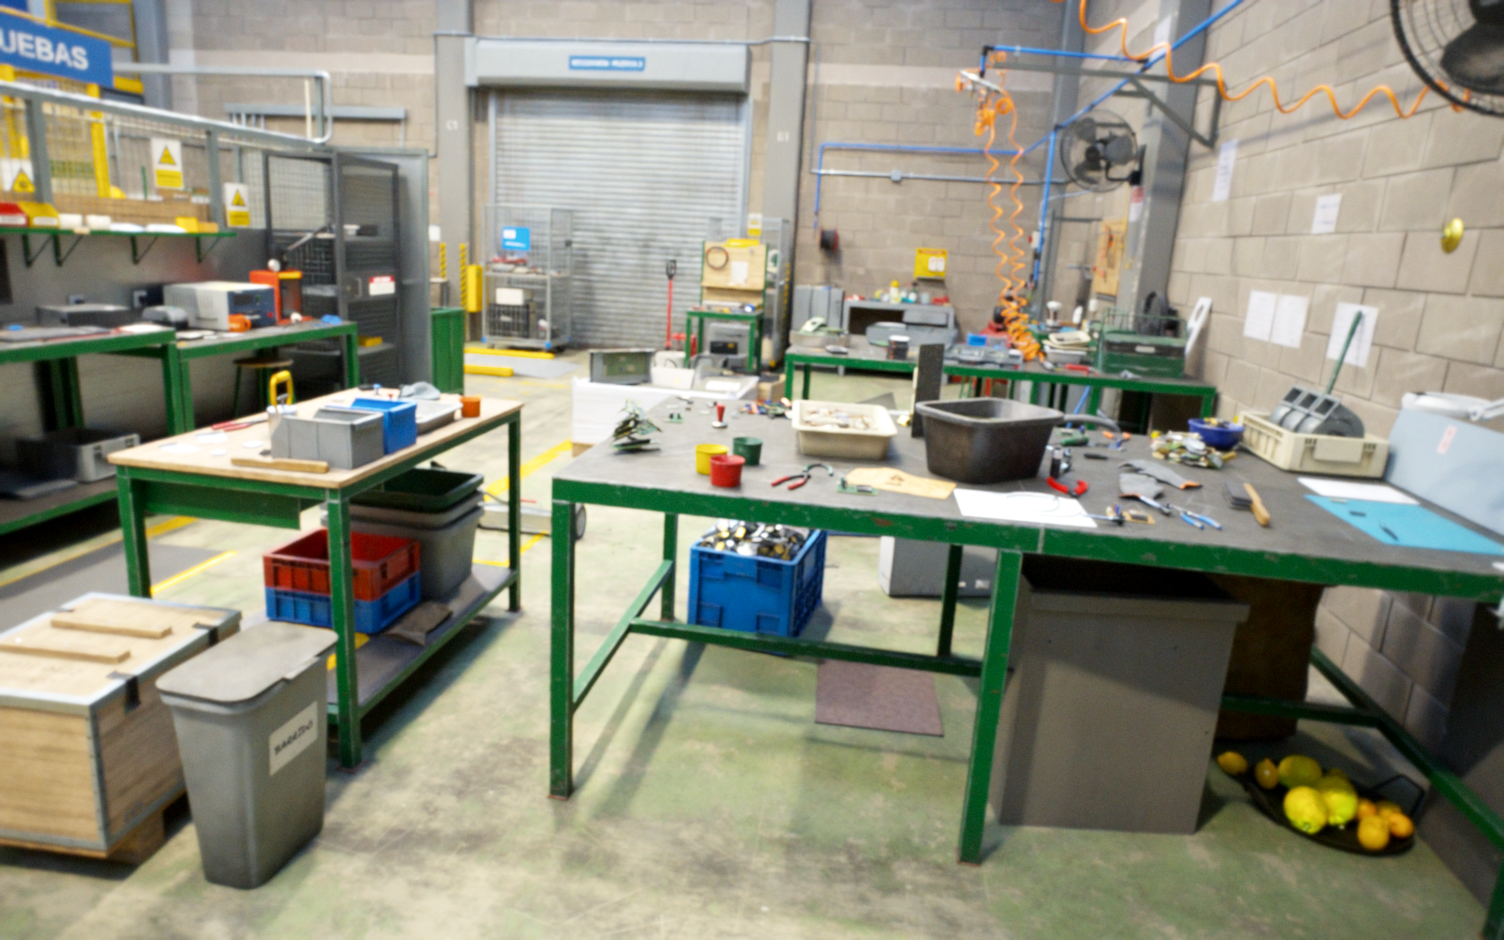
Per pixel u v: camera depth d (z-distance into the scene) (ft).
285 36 35.911
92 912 6.150
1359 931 6.657
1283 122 13.595
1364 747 9.252
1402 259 10.101
